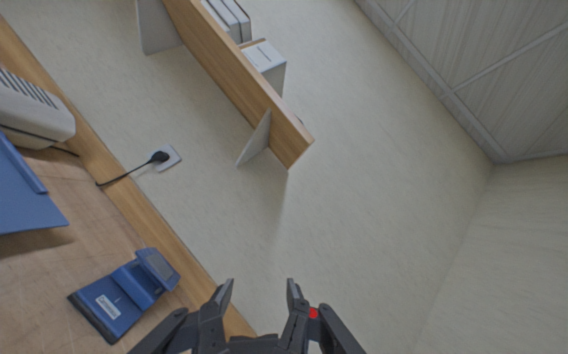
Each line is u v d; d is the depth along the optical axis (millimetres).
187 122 481
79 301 203
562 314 376
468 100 787
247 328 374
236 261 426
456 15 657
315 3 791
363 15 881
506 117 727
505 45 613
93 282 225
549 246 481
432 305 553
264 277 435
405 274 555
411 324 516
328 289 473
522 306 425
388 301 514
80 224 273
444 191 711
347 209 556
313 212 519
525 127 702
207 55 400
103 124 421
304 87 639
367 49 814
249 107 403
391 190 630
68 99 397
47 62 421
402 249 576
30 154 283
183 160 452
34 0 449
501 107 719
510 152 789
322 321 92
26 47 399
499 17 586
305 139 275
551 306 395
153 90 477
